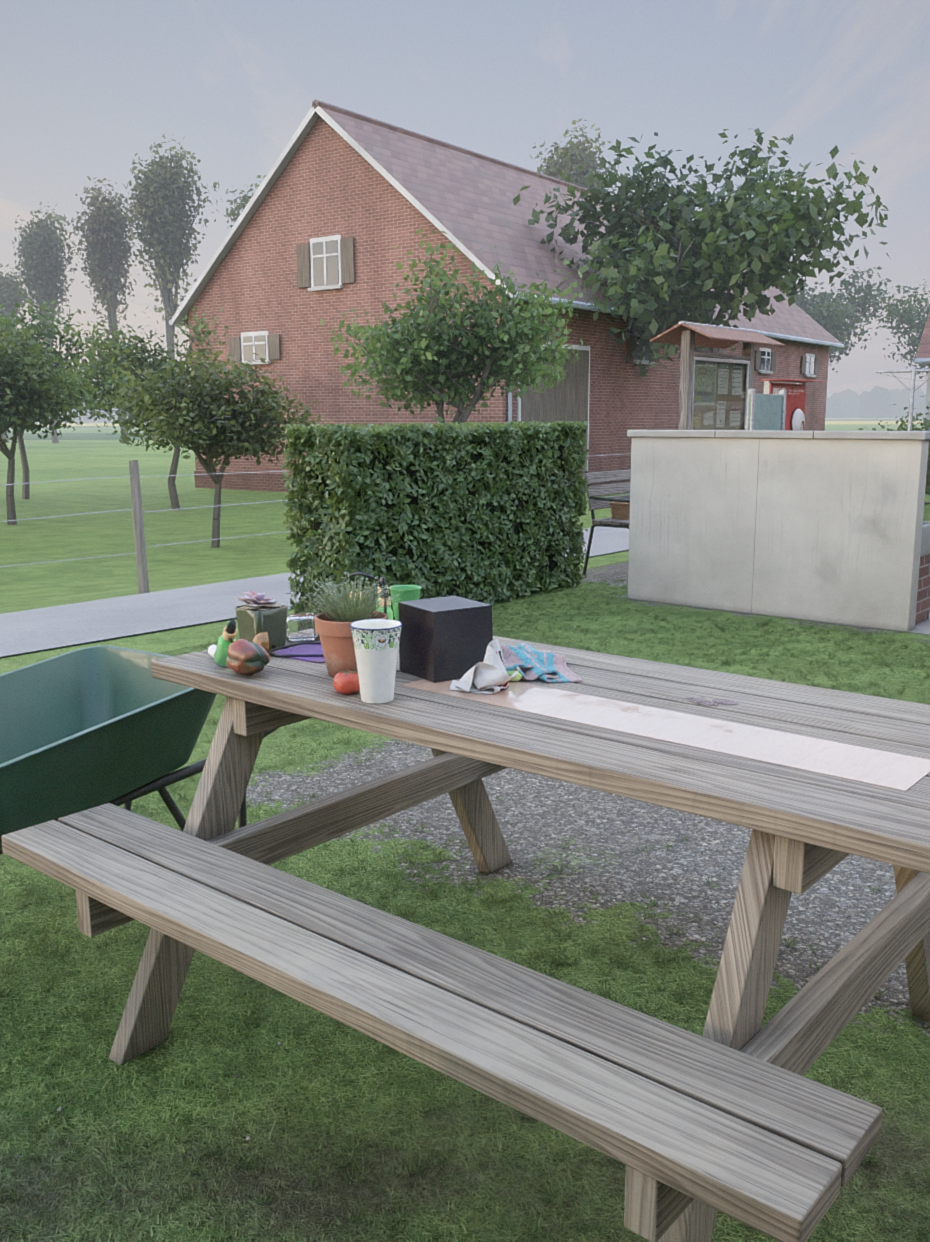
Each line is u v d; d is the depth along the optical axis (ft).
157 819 11.632
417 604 7.541
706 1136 4.230
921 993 7.579
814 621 22.521
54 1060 7.285
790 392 37.563
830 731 6.196
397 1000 5.224
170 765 9.244
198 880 6.609
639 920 9.259
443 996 5.258
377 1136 6.501
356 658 6.827
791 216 71.024
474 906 9.537
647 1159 4.181
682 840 10.991
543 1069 4.668
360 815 8.522
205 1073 7.133
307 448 21.009
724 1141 4.200
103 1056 7.328
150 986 7.338
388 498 21.535
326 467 20.818
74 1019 7.779
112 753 8.536
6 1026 7.694
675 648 19.992
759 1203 3.885
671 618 22.927
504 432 24.229
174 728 9.054
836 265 78.692
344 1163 6.268
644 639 20.688
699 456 23.646
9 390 57.489
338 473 20.617
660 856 10.596
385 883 10.015
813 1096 4.476
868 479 21.388
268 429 50.333
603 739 6.100
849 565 21.881
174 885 6.516
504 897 9.712
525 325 53.429
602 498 28.496
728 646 20.141
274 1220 5.827
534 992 5.293
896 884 7.099
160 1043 7.462
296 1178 6.147
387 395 55.974
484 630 7.501
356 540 21.089
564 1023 5.022
